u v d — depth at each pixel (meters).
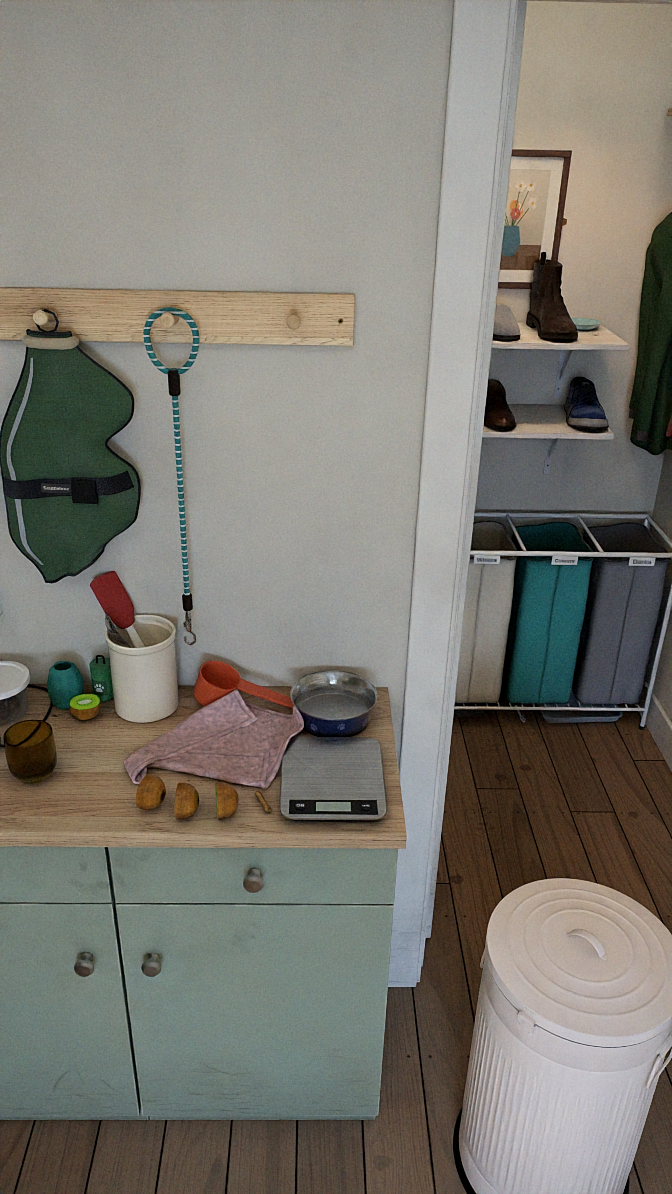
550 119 2.542
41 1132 1.826
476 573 2.829
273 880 1.466
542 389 2.904
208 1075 1.699
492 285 1.530
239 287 1.407
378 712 1.685
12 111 1.290
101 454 1.465
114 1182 1.743
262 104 1.290
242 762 1.534
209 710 1.631
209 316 1.411
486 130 1.295
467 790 2.792
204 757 1.543
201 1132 1.832
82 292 1.391
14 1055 1.664
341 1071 1.698
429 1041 2.024
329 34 1.251
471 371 1.458
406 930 2.058
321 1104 1.745
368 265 1.394
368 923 1.515
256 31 1.248
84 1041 1.648
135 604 1.669
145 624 1.671
